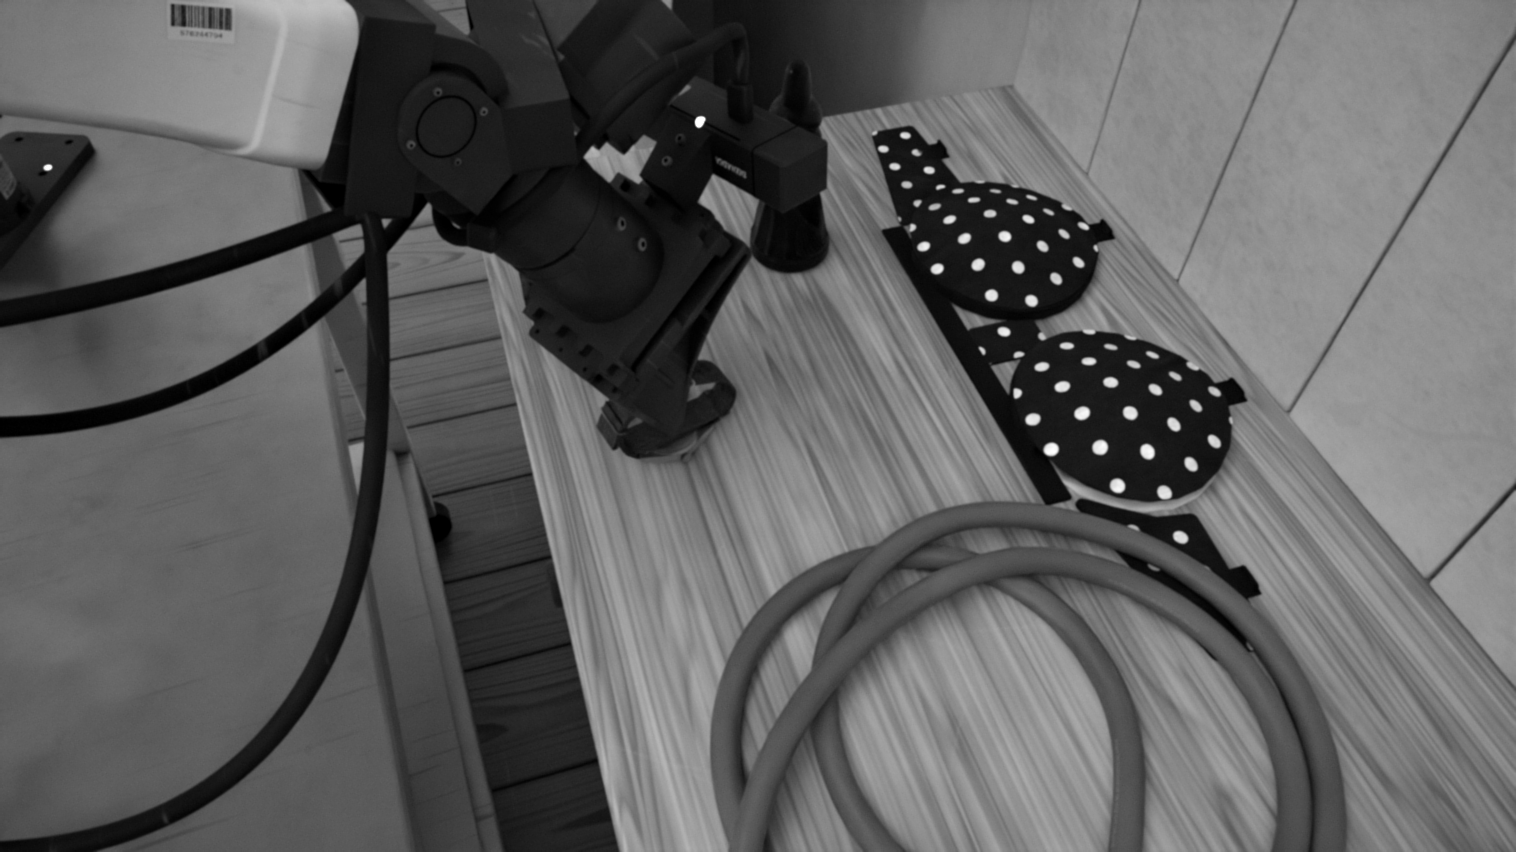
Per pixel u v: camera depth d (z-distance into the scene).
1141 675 0.527
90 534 0.609
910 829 0.477
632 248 0.483
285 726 0.335
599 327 0.509
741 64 0.479
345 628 0.342
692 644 0.536
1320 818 0.470
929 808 0.483
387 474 1.282
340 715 0.540
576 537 0.576
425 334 1.742
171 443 0.653
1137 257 0.727
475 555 1.469
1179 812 0.483
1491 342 0.493
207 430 0.660
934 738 0.505
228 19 0.312
